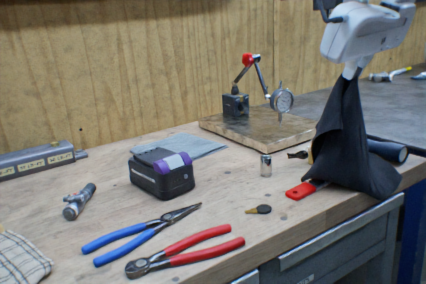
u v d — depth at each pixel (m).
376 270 0.850
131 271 0.480
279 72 1.241
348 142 0.645
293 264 0.589
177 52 1.015
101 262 0.507
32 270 0.489
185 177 0.678
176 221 0.598
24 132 0.856
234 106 1.009
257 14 1.130
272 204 0.631
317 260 0.684
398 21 0.627
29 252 0.547
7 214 0.660
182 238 0.557
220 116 1.039
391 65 1.580
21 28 0.801
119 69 0.939
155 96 1.013
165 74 1.012
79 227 0.604
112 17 0.897
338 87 0.655
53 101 0.873
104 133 0.960
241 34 1.117
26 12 0.799
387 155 0.751
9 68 0.808
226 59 1.110
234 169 0.771
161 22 0.968
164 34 0.981
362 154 0.653
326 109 0.653
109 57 0.917
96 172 0.802
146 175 0.682
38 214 0.652
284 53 1.231
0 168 0.779
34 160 0.812
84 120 0.923
